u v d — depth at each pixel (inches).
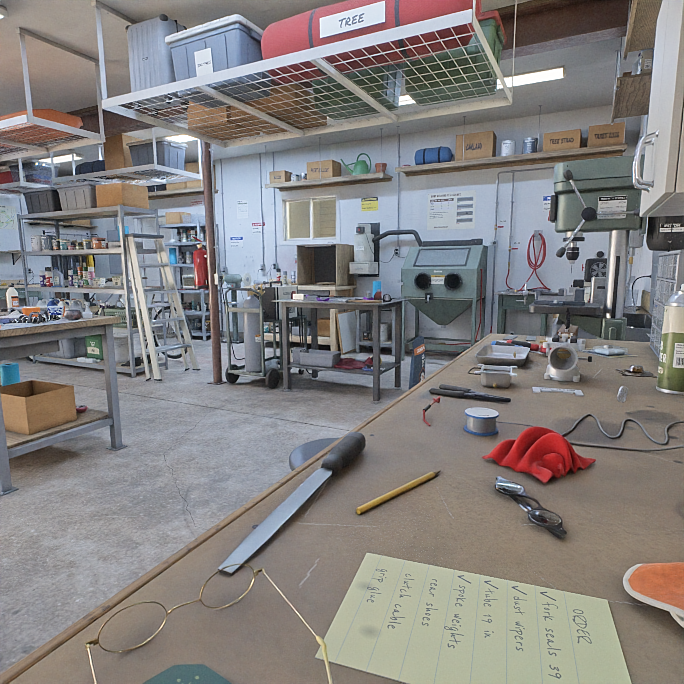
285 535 18.70
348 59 100.00
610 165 70.70
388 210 250.64
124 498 95.63
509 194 222.69
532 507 20.74
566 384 42.04
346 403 160.85
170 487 100.28
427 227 242.42
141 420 144.36
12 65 157.07
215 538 18.53
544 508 19.98
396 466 25.07
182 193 309.02
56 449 121.70
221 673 12.37
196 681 11.99
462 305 218.28
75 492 98.32
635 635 13.55
